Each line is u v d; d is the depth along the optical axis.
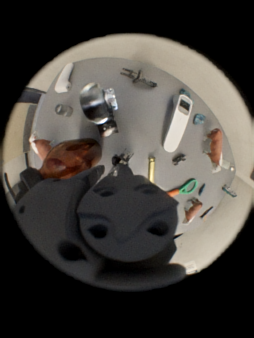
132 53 0.066
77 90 0.119
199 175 0.222
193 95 0.131
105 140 0.171
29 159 0.814
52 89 0.090
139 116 0.158
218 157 0.128
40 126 0.131
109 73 0.110
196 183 0.219
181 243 0.691
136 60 0.099
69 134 0.158
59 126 0.147
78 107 0.138
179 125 0.135
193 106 0.145
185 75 0.091
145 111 0.154
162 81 0.123
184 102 0.108
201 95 0.128
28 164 0.839
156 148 0.183
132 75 0.095
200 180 0.231
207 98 0.118
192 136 0.175
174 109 0.124
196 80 0.082
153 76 0.118
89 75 0.104
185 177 0.218
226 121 0.119
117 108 0.149
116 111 0.151
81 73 0.094
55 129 0.147
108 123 0.137
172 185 0.223
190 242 0.558
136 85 0.130
